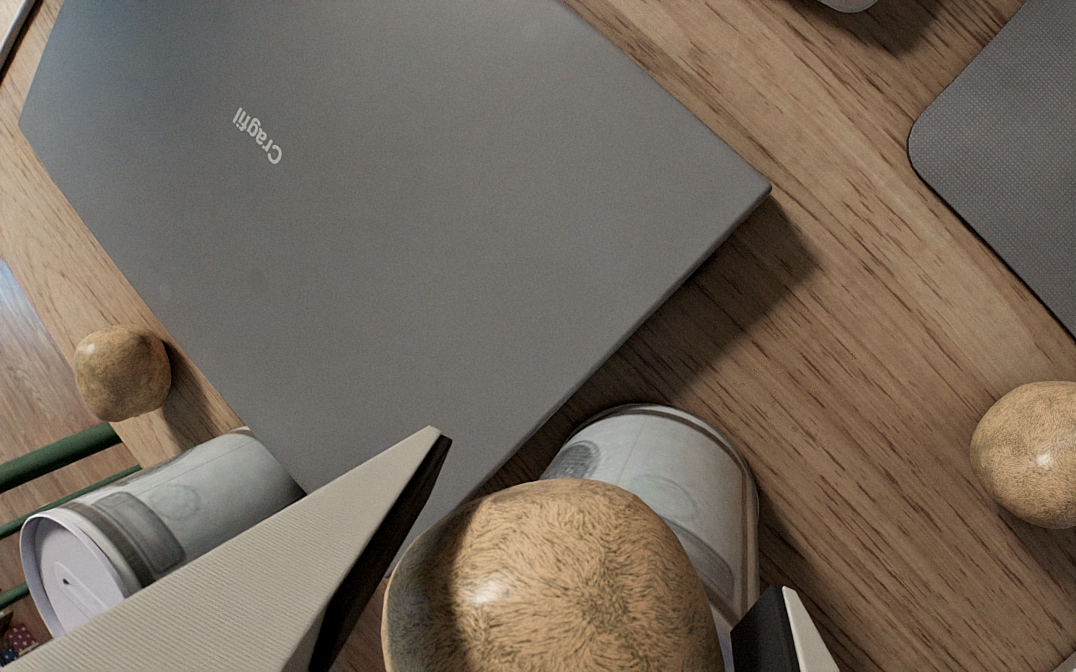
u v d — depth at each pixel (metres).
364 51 0.202
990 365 0.178
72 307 0.318
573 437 0.212
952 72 0.166
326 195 0.218
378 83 0.203
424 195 0.205
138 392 0.267
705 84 0.191
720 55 0.187
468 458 0.220
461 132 0.197
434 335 0.215
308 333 0.233
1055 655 0.185
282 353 0.240
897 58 0.171
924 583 0.197
